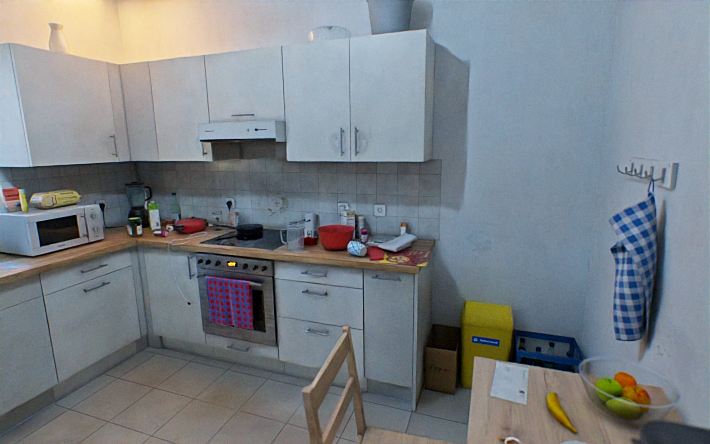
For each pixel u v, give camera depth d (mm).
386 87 2207
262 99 2498
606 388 1187
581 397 1244
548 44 2193
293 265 2377
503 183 2412
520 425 1126
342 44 2250
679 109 1297
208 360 2839
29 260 2295
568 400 1230
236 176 3089
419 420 2196
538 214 2375
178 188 3320
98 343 2574
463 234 2556
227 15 2863
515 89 2293
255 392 2466
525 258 2448
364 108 2275
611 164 2001
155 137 2867
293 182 2919
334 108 2339
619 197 1849
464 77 2378
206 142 2629
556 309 2440
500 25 2259
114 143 2815
